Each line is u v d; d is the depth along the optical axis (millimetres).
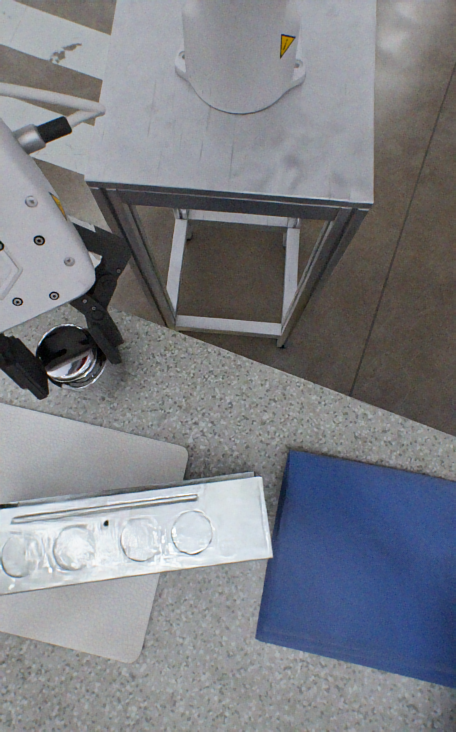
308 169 540
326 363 1280
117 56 581
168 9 601
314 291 828
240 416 347
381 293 1335
